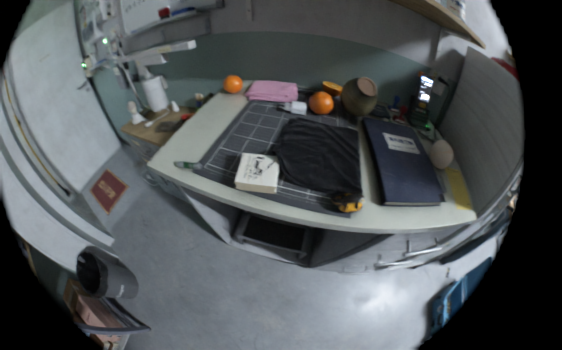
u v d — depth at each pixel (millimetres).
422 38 297
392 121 393
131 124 763
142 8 513
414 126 383
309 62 531
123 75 857
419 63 356
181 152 343
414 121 388
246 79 655
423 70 361
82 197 1013
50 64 483
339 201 218
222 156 330
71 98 873
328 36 449
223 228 762
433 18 200
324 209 232
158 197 1186
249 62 602
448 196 184
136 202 1119
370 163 299
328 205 237
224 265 813
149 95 565
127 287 459
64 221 358
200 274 747
